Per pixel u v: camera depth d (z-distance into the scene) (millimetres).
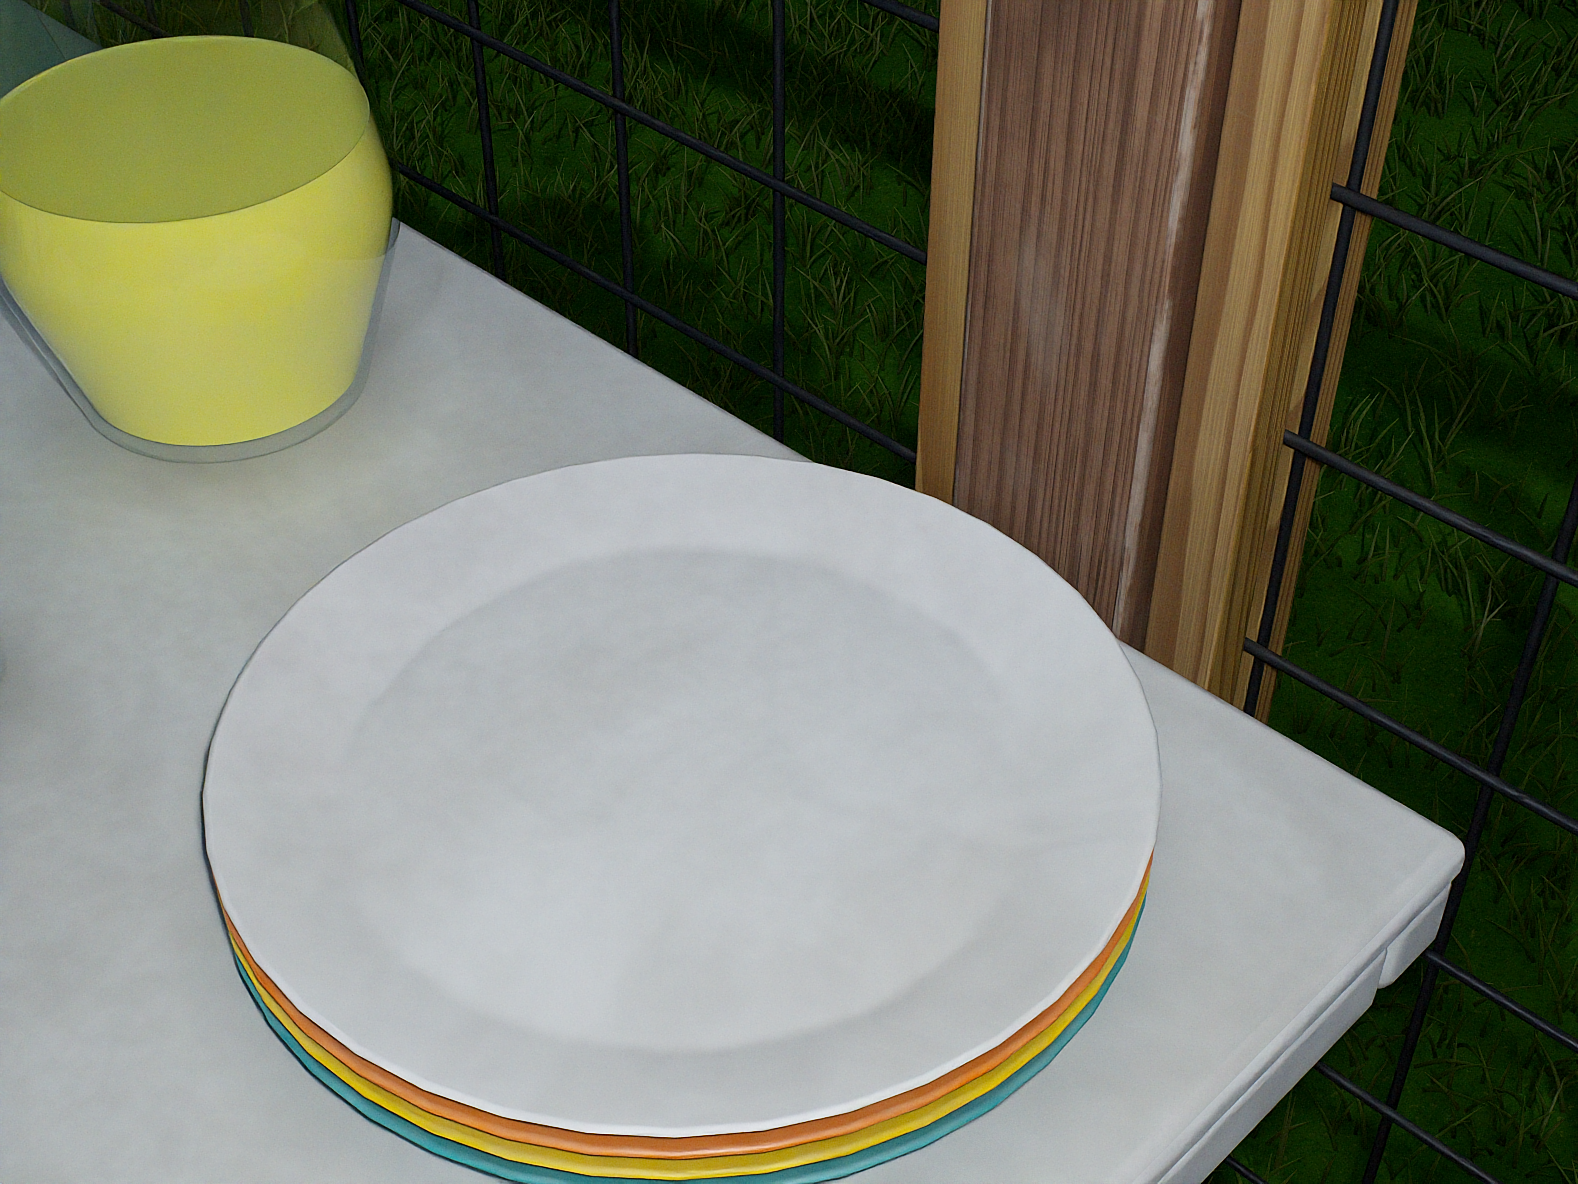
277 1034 558
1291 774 630
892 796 580
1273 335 734
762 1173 506
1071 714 597
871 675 616
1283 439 783
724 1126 485
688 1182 504
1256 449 768
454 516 653
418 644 626
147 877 598
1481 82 3358
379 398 771
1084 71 714
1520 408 2656
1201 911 590
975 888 555
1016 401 815
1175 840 610
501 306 816
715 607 639
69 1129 536
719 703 607
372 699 608
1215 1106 546
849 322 2887
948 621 633
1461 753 2235
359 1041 503
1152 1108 541
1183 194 712
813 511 663
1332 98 684
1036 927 538
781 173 922
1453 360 2752
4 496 727
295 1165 528
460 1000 527
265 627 677
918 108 3284
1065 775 582
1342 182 723
